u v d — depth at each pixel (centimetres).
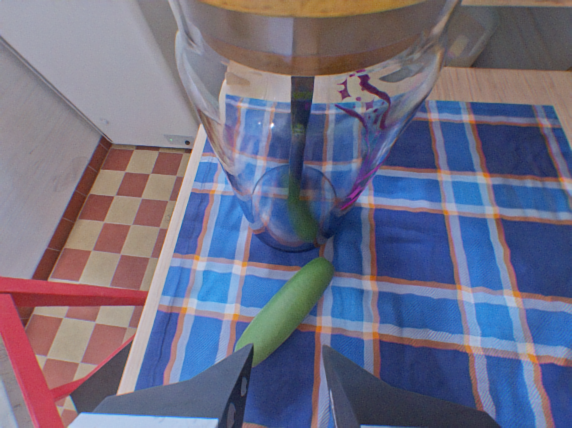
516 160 18.7
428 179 18.4
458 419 6.0
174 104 96.2
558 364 13.5
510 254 15.9
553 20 27.8
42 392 24.2
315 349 14.3
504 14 35.0
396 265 16.0
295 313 13.1
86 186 118.9
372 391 7.2
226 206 18.3
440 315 14.7
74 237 111.4
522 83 21.9
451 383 13.4
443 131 20.1
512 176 18.2
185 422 5.7
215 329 15.0
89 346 93.0
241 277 16.2
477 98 21.4
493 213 17.1
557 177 17.9
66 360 91.6
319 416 13.0
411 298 15.1
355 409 6.3
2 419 20.7
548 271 15.4
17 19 71.4
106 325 95.7
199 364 14.3
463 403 13.0
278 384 13.7
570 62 25.5
